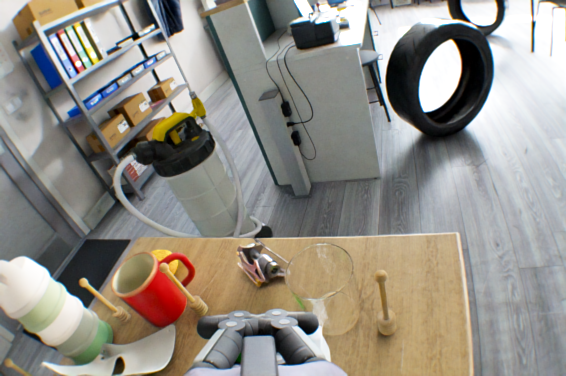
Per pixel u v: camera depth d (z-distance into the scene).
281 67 1.393
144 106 2.439
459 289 0.340
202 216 1.350
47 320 0.344
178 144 1.245
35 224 1.851
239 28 1.310
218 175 1.308
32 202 1.830
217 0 1.316
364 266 0.415
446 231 1.269
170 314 0.424
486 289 1.009
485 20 3.294
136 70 2.332
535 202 1.195
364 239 0.450
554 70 1.958
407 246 0.415
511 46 2.500
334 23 1.297
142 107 2.419
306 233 1.538
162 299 0.409
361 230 1.439
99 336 0.418
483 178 1.417
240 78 1.482
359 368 0.312
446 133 1.708
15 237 1.702
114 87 2.130
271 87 1.475
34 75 1.781
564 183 1.198
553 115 1.575
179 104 3.364
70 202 2.116
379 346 0.324
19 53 1.641
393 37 3.574
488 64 1.525
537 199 1.201
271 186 1.930
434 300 0.342
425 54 1.405
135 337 0.434
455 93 1.854
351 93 1.391
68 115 2.114
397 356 0.308
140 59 2.821
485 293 0.999
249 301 0.430
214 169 1.285
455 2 3.006
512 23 3.004
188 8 3.520
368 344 0.330
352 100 1.413
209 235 1.429
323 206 1.647
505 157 1.468
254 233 1.496
